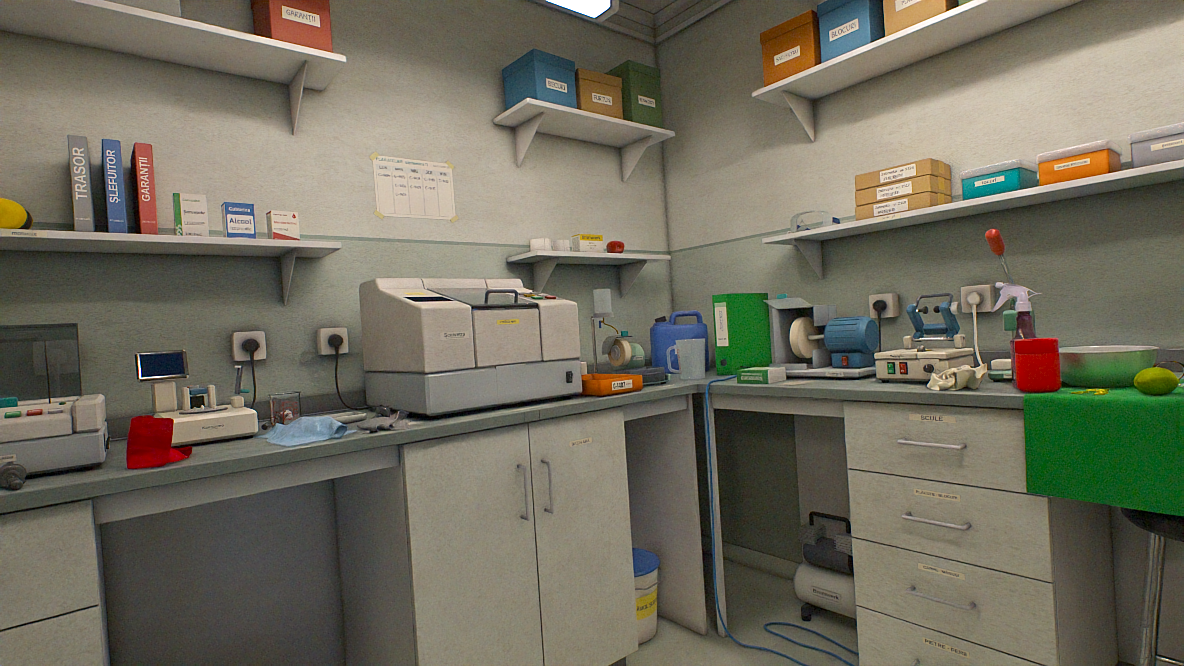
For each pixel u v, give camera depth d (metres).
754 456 2.663
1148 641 1.290
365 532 1.710
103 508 1.122
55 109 1.558
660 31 2.949
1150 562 1.292
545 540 1.705
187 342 1.722
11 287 1.496
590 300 2.664
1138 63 1.624
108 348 1.610
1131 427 1.209
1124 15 1.640
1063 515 1.414
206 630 1.703
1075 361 1.384
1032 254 1.832
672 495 2.221
